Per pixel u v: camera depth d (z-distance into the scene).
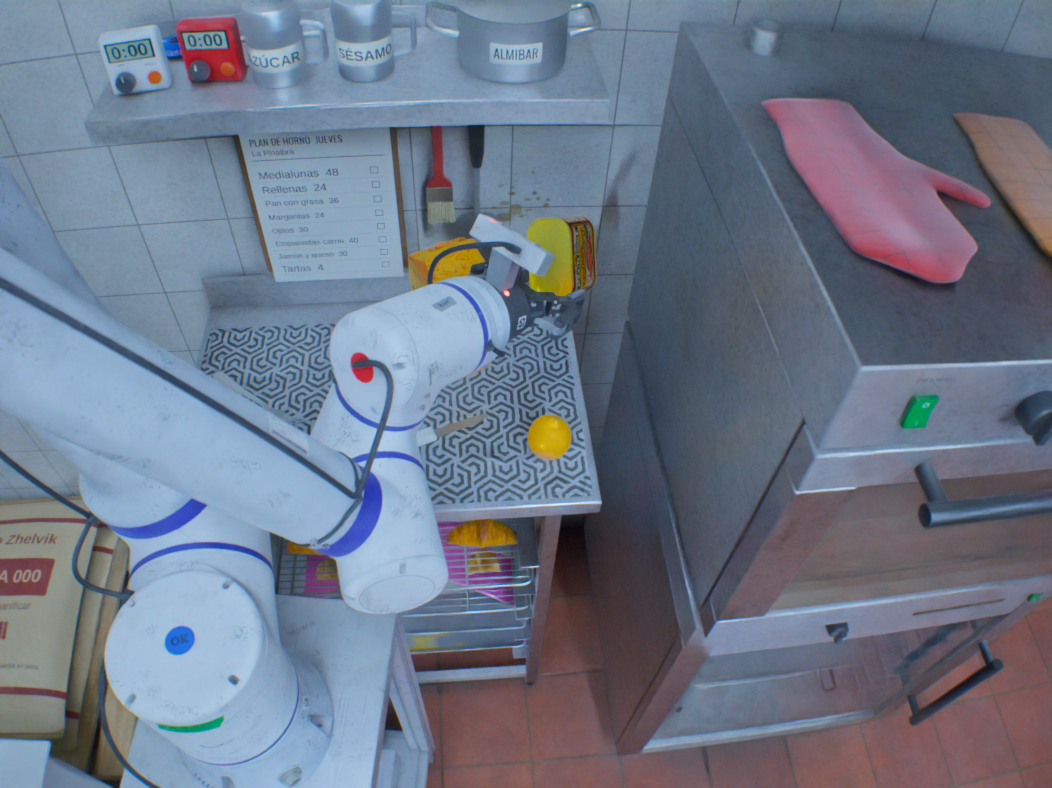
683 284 0.978
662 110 1.078
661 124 1.097
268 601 0.771
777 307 0.687
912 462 0.648
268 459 0.550
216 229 1.163
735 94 0.795
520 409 1.149
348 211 1.111
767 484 0.730
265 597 0.768
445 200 1.103
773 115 0.760
